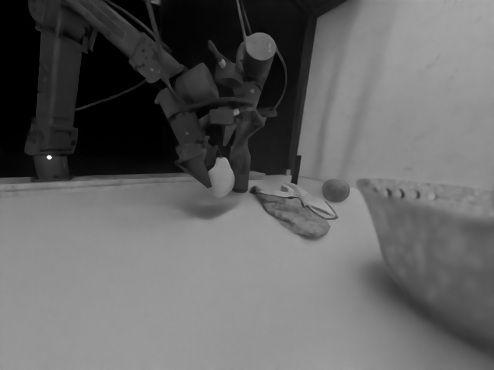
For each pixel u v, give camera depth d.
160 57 0.292
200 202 0.467
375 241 0.326
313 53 0.996
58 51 0.367
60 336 0.134
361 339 0.149
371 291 0.203
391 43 0.728
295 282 0.208
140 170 5.144
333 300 0.186
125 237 0.274
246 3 3.523
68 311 0.153
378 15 0.763
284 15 2.828
